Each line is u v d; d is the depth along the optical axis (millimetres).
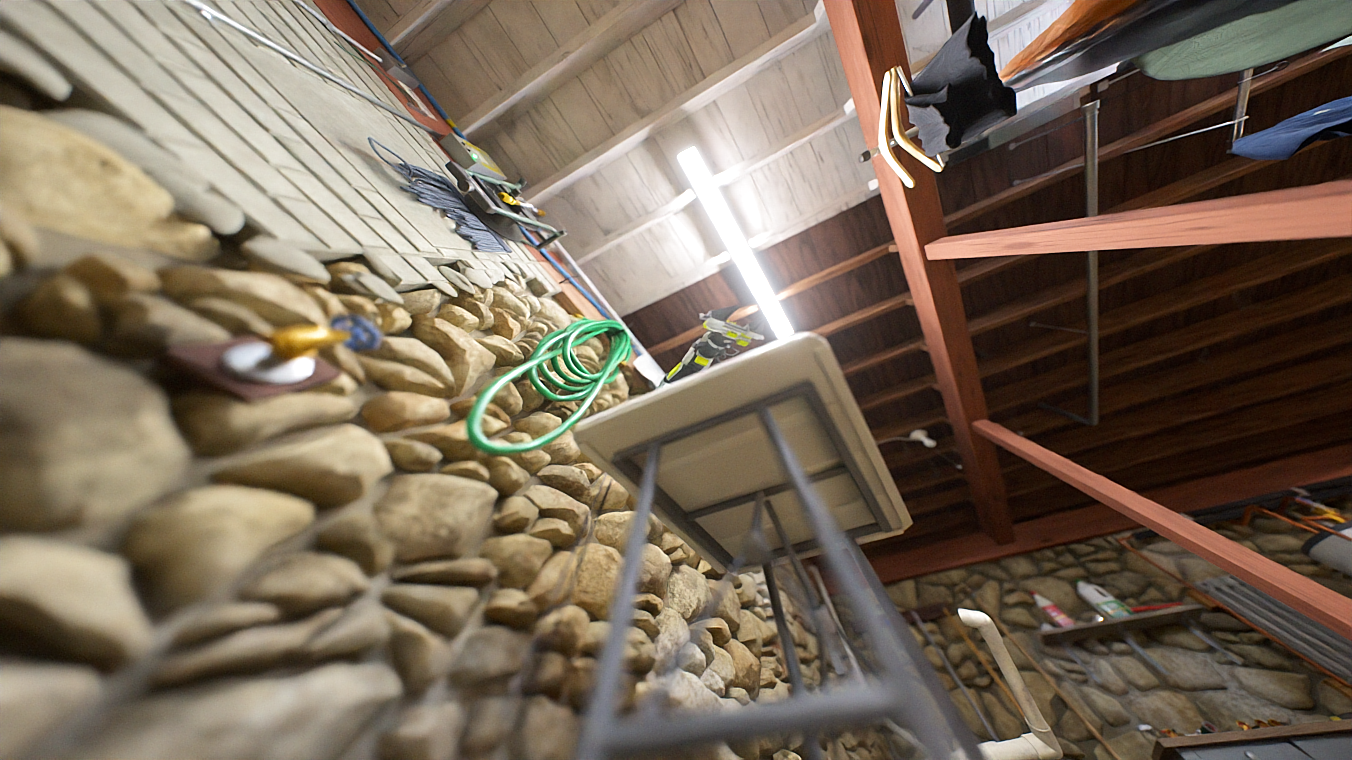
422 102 1194
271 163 549
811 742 447
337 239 574
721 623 982
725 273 1725
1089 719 1645
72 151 350
